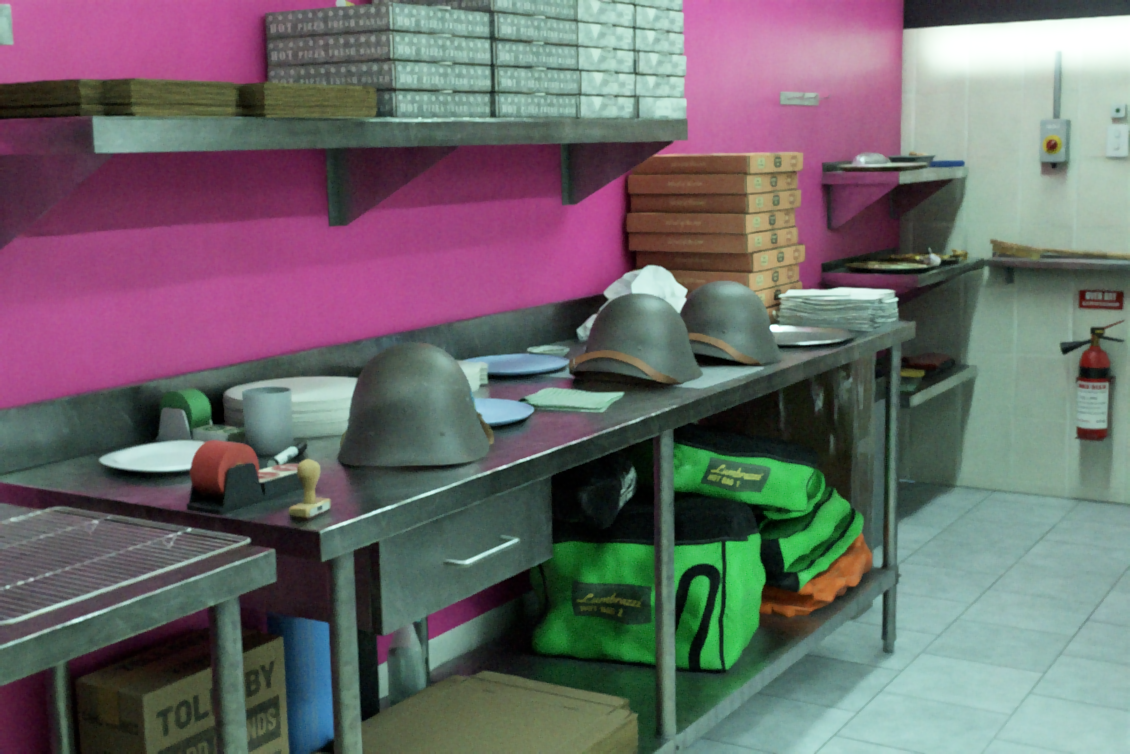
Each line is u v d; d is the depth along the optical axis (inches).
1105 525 207.37
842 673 152.27
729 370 124.16
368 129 98.76
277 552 77.03
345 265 117.66
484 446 93.20
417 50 103.56
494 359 131.05
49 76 92.17
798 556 140.66
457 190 129.97
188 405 97.53
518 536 92.71
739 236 148.27
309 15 105.08
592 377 121.91
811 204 199.81
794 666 154.57
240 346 108.13
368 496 82.50
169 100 83.95
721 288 128.13
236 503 80.06
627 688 123.55
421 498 82.38
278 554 77.08
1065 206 217.68
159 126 83.09
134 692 92.44
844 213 204.11
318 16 104.66
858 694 146.47
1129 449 217.84
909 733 136.65
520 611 142.87
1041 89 217.10
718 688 123.14
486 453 92.97
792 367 126.95
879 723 139.11
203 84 85.63
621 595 126.41
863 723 139.19
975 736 135.69
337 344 116.40
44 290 92.89
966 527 207.80
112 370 98.00
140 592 65.44
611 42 126.27
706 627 125.00
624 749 108.43
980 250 225.16
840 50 205.20
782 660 130.66
